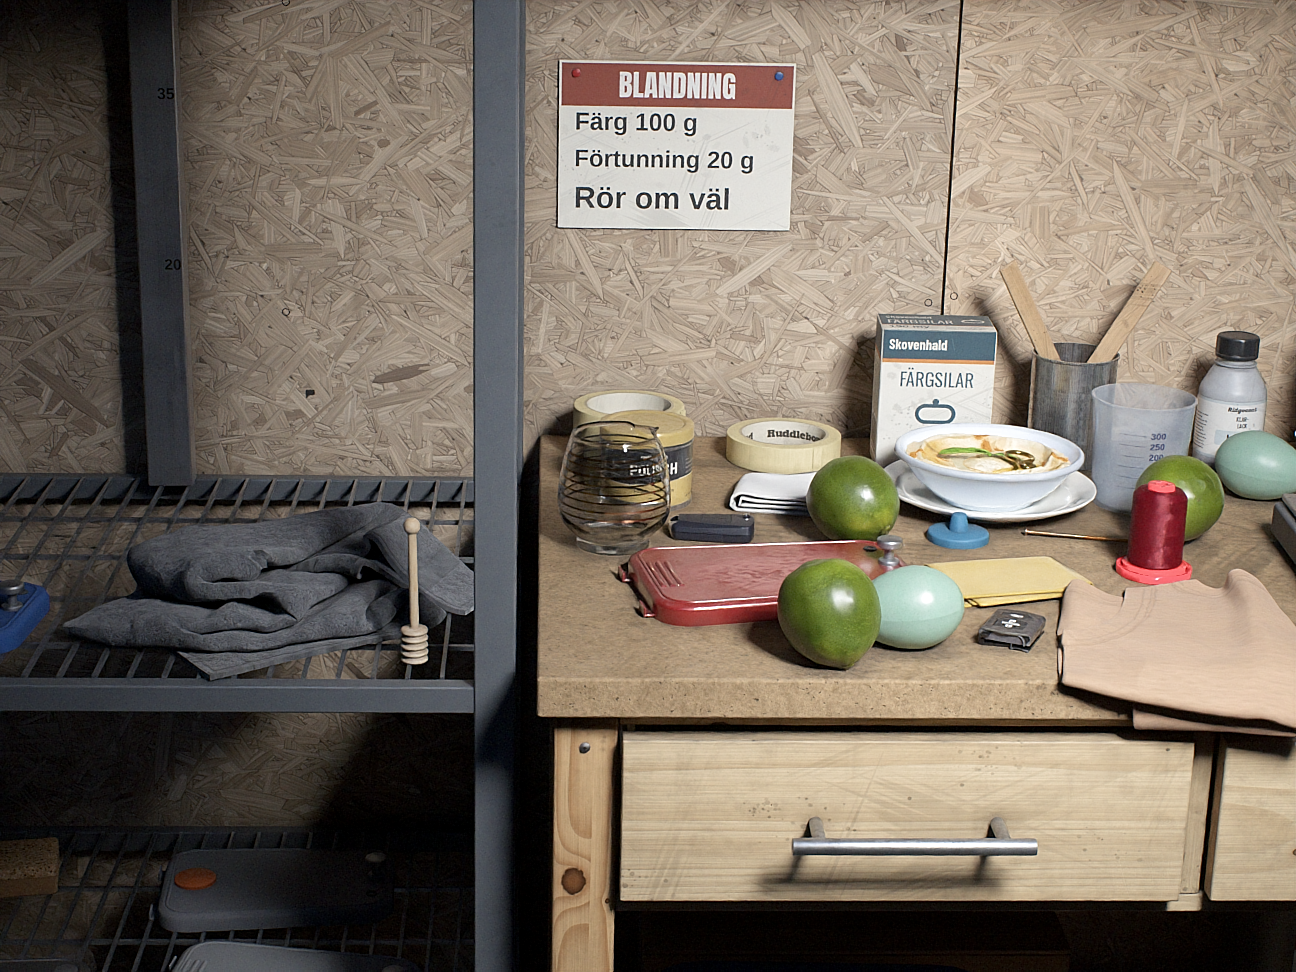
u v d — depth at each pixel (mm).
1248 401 1998
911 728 1838
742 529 1807
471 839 2205
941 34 2008
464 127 2018
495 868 1665
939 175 2047
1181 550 1748
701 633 1621
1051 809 1585
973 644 1611
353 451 2105
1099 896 1607
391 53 1996
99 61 1988
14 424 2085
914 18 2003
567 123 2015
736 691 1543
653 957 2091
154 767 2193
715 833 1581
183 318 2010
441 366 2083
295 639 1668
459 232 2046
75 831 2189
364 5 1982
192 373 2076
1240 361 2000
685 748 1561
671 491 1883
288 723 2185
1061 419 2012
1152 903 1631
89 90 1995
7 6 1971
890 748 1566
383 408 2093
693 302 2074
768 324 2083
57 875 2067
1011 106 2030
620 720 1572
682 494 1893
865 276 2072
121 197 2025
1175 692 1533
